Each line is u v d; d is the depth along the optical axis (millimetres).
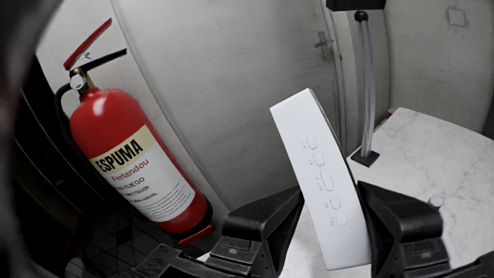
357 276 207
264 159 791
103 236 1317
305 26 630
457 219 183
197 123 585
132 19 364
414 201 57
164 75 477
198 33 471
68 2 191
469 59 406
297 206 115
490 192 159
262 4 515
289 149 125
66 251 911
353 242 91
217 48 518
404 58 779
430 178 292
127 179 268
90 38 200
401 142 422
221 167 697
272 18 555
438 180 276
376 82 856
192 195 379
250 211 81
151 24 397
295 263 270
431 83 700
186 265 60
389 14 680
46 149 1474
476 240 119
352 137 970
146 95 381
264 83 647
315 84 773
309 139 119
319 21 651
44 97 1291
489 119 376
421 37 603
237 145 694
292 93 727
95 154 232
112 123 232
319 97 816
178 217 348
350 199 99
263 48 589
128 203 340
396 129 474
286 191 112
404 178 329
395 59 837
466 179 229
